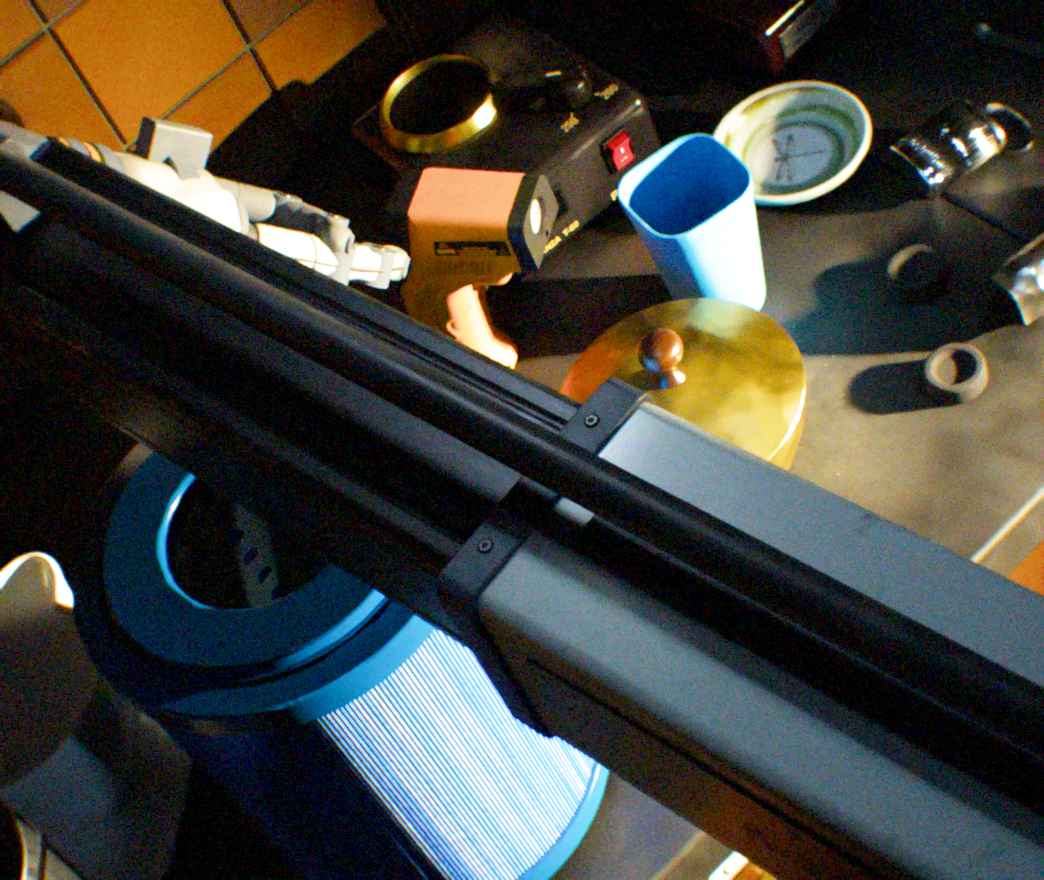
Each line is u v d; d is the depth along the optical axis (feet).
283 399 2.046
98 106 3.750
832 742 1.587
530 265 3.206
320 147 4.165
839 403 3.330
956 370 3.259
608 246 3.726
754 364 3.091
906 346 3.358
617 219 3.762
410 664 2.454
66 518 3.745
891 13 3.866
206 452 2.166
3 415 3.977
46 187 2.191
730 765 1.616
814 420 3.325
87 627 2.559
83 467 3.814
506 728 2.688
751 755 1.604
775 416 3.042
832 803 1.556
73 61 3.654
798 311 3.481
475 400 1.803
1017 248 3.411
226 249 2.219
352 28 4.039
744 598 1.684
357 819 2.649
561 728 1.927
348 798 2.598
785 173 3.656
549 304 3.683
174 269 2.050
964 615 1.619
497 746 2.687
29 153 2.709
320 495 1.962
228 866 3.158
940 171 3.473
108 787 3.128
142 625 2.501
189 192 2.874
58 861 2.585
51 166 2.412
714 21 3.787
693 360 3.105
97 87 3.714
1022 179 3.502
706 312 3.204
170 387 2.110
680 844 2.930
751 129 3.739
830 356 3.397
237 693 2.416
